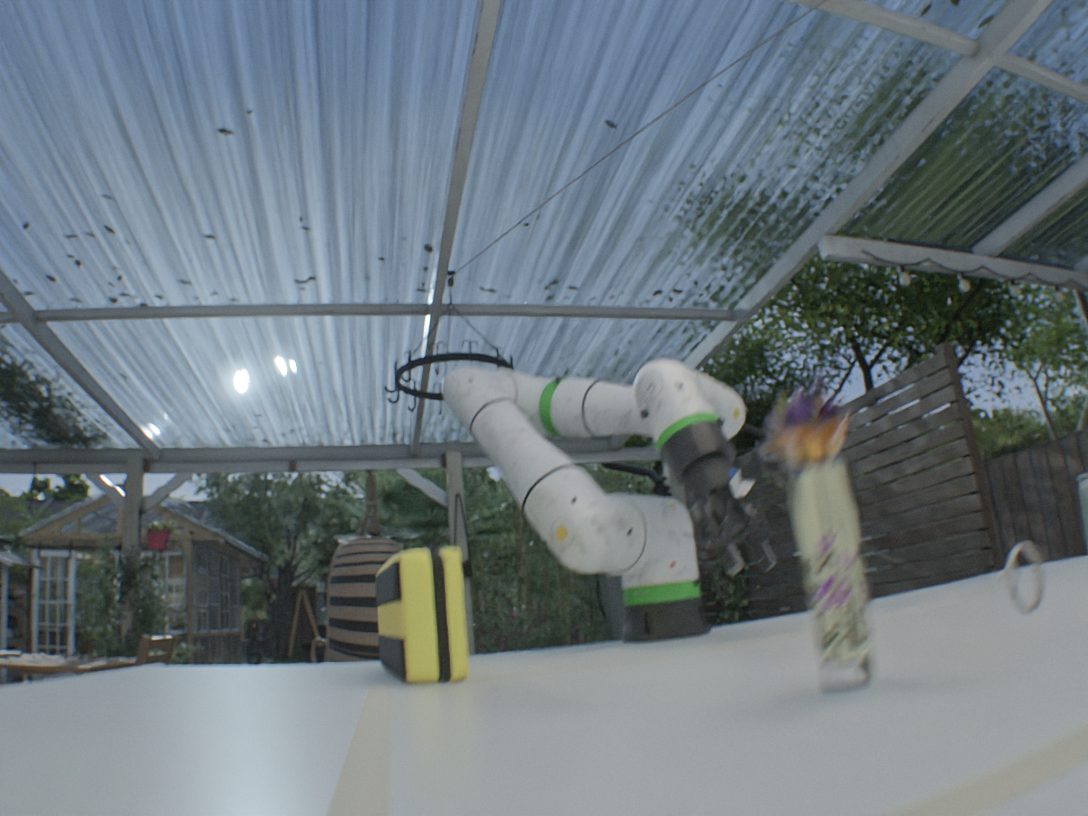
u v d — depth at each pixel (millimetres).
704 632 1076
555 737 347
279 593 16147
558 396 1327
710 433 952
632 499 1092
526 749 321
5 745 287
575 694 520
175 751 320
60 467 4240
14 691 528
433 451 4956
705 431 953
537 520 1061
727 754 263
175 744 340
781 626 998
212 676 825
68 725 374
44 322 2708
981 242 2890
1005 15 1591
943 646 454
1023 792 143
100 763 275
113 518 10185
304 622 16770
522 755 308
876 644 555
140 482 4280
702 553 5060
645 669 653
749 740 282
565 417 1312
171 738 358
